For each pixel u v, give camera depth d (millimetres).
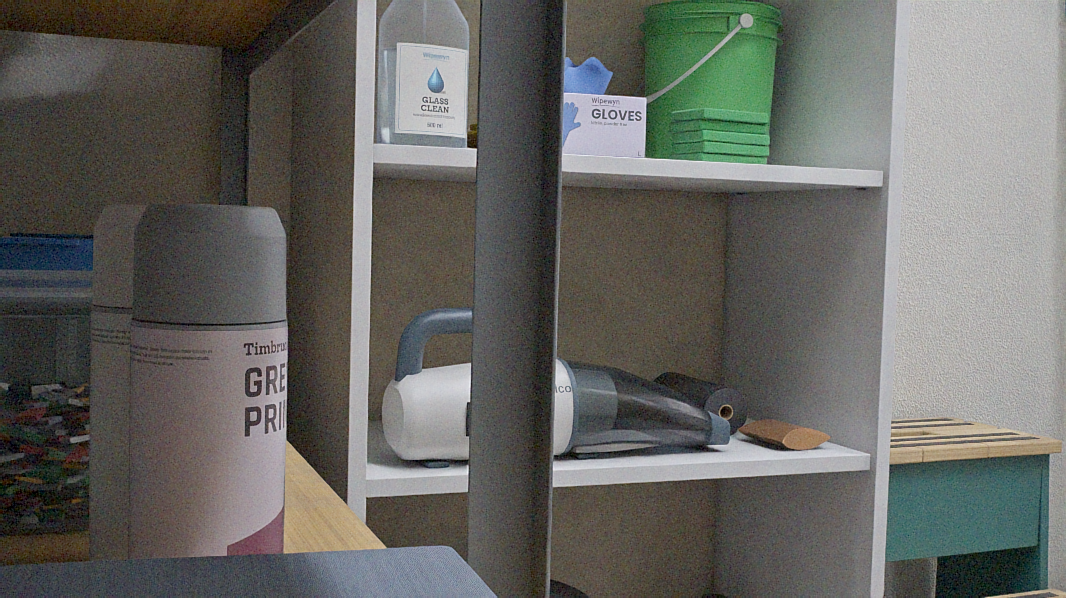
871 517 1338
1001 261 1829
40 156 1333
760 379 1557
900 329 1769
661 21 1427
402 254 1478
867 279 1347
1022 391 1860
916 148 1759
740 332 1605
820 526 1429
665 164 1223
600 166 1197
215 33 1230
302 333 1346
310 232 1303
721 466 1270
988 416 1839
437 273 1496
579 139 1221
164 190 1383
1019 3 1810
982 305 1821
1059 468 1897
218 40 1277
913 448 1511
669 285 1614
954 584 1763
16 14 1149
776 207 1524
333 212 1185
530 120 476
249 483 487
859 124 1363
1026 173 1836
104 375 554
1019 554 1650
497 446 480
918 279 1775
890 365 1328
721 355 1650
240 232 479
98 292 557
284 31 1071
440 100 1188
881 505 1336
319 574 316
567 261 1558
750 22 1383
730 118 1289
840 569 1391
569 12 1537
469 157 1148
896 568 1795
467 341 1516
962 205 1796
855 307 1368
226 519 482
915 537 1531
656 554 1633
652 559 1632
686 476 1255
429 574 318
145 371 481
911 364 1781
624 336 1595
